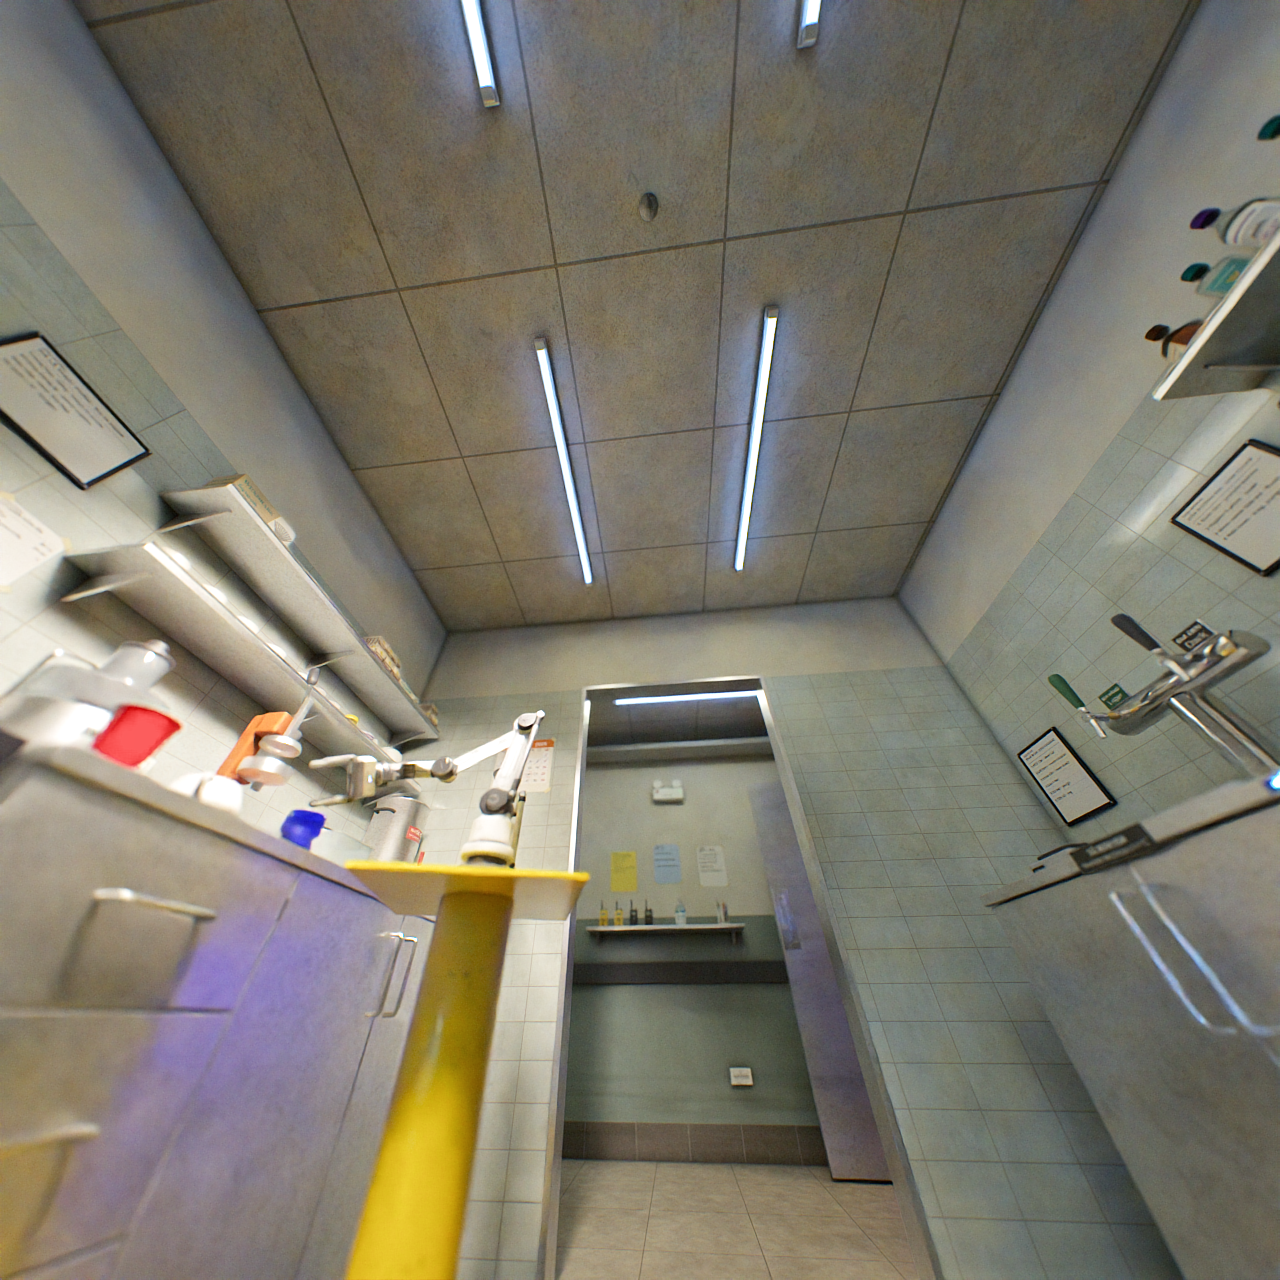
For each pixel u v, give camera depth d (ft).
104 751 2.135
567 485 6.689
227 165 4.296
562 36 3.735
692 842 11.109
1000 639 6.161
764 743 11.968
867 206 4.515
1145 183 4.080
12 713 2.325
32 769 1.779
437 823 6.448
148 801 2.127
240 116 4.063
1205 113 3.632
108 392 3.659
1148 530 4.258
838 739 6.650
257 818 4.723
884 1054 4.261
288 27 3.700
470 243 4.727
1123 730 4.038
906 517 7.301
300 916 2.987
